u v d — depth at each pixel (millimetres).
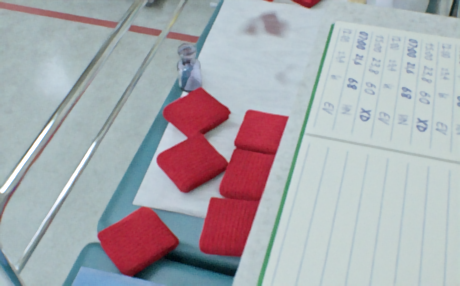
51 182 2099
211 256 983
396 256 500
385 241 511
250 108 1208
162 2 2842
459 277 486
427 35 704
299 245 509
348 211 533
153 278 947
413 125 604
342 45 694
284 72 1283
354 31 712
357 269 493
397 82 649
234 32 1380
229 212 993
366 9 762
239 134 1120
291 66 1296
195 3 2831
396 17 750
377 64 670
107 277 913
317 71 682
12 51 2607
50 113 2337
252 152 1086
